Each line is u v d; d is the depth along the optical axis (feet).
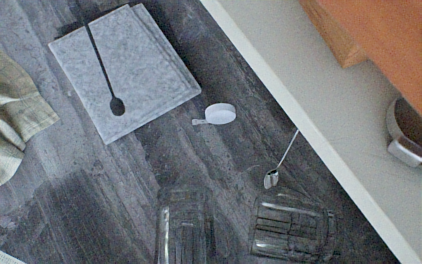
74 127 2.437
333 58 0.959
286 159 2.384
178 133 2.435
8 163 2.274
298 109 0.911
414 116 0.903
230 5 1.015
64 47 2.568
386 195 0.830
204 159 2.373
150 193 2.287
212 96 2.539
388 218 0.812
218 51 2.673
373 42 0.254
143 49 2.572
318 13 0.954
